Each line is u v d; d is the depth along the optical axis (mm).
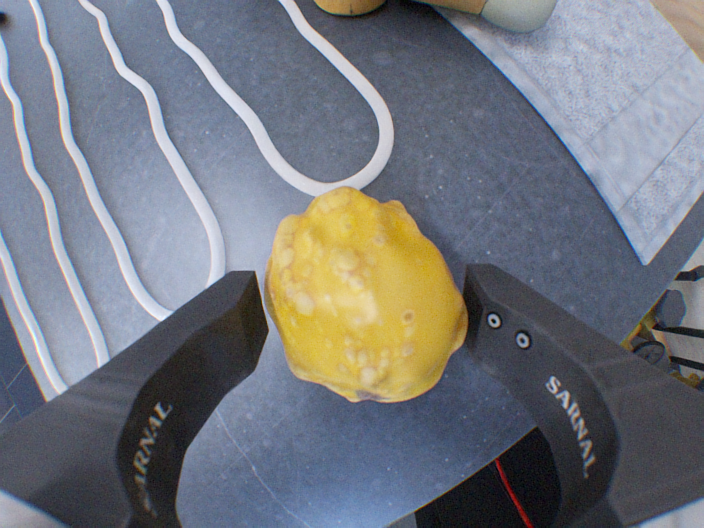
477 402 130
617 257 131
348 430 131
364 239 78
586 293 131
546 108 133
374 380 73
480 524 436
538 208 134
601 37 134
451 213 135
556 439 58
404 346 69
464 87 139
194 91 145
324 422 132
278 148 140
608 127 131
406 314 70
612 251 131
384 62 141
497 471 537
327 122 140
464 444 129
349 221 82
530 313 69
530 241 133
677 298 261
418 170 137
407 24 143
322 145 140
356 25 144
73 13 157
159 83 147
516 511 415
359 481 129
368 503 128
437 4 128
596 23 135
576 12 136
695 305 304
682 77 131
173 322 69
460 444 129
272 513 129
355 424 131
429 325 71
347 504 129
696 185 127
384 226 82
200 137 143
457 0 119
